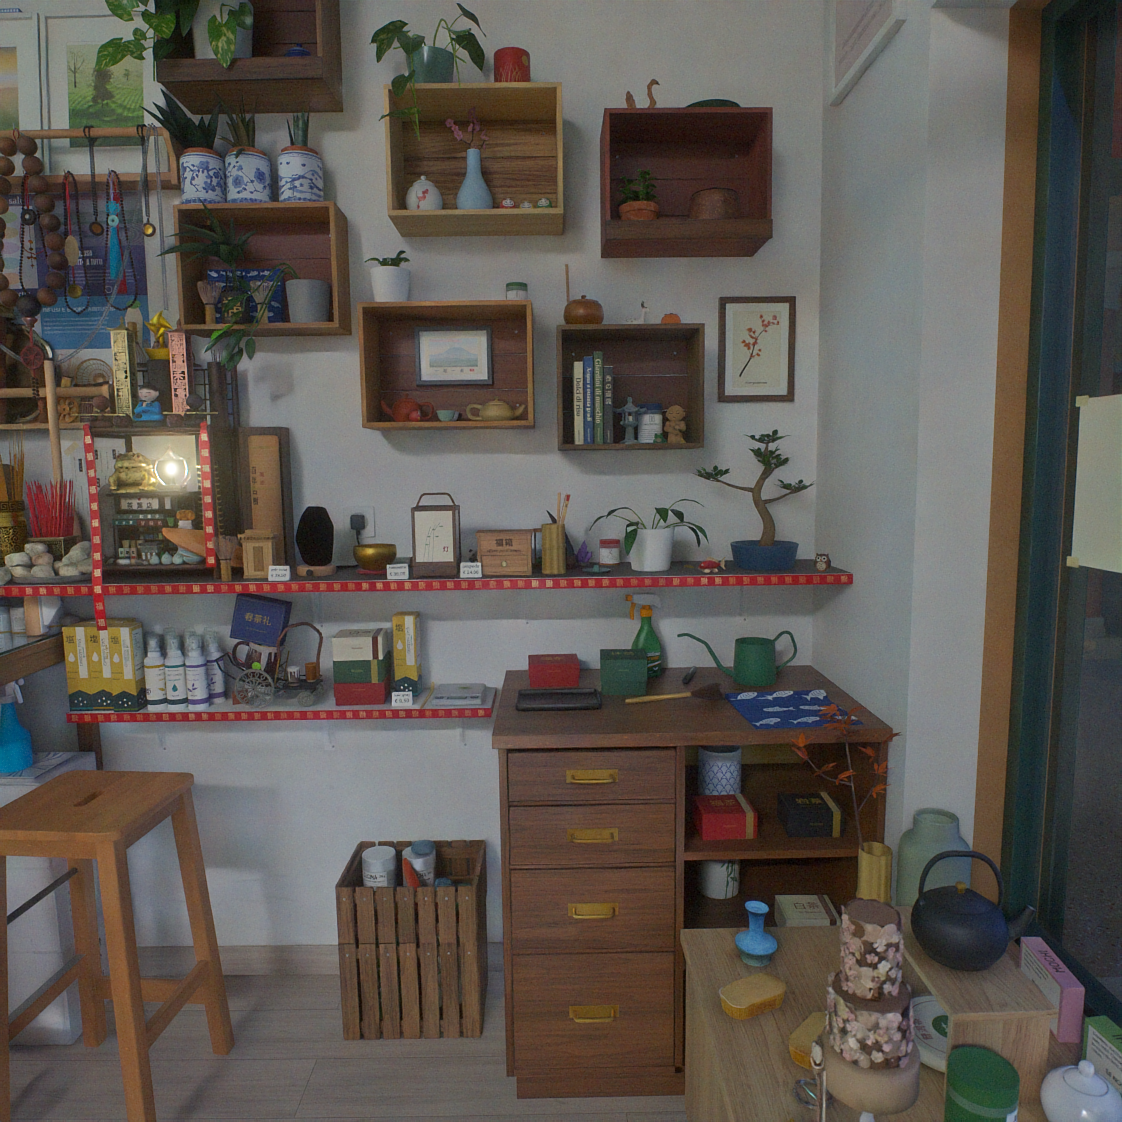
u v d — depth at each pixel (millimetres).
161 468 2198
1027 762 1629
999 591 1633
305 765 2301
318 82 1927
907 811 1686
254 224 2118
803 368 2185
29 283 2136
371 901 2047
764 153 1964
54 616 2045
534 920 1792
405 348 2160
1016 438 1597
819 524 2196
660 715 1842
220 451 2122
